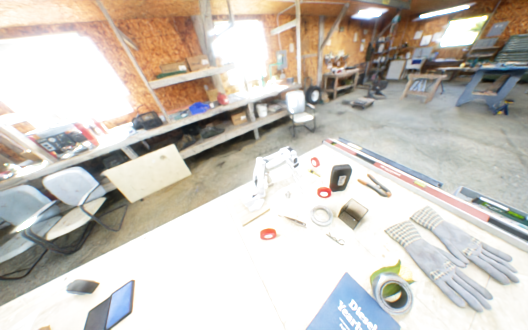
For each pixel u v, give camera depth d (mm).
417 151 2099
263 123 3095
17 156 1854
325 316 337
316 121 3566
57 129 1504
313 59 4305
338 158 883
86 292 434
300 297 391
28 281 1320
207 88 2965
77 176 1586
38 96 1657
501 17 3801
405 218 521
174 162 2305
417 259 401
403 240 447
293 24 2605
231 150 2994
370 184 658
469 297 312
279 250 506
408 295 319
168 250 546
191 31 2411
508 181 1448
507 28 3799
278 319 353
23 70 1647
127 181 2012
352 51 5202
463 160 1803
